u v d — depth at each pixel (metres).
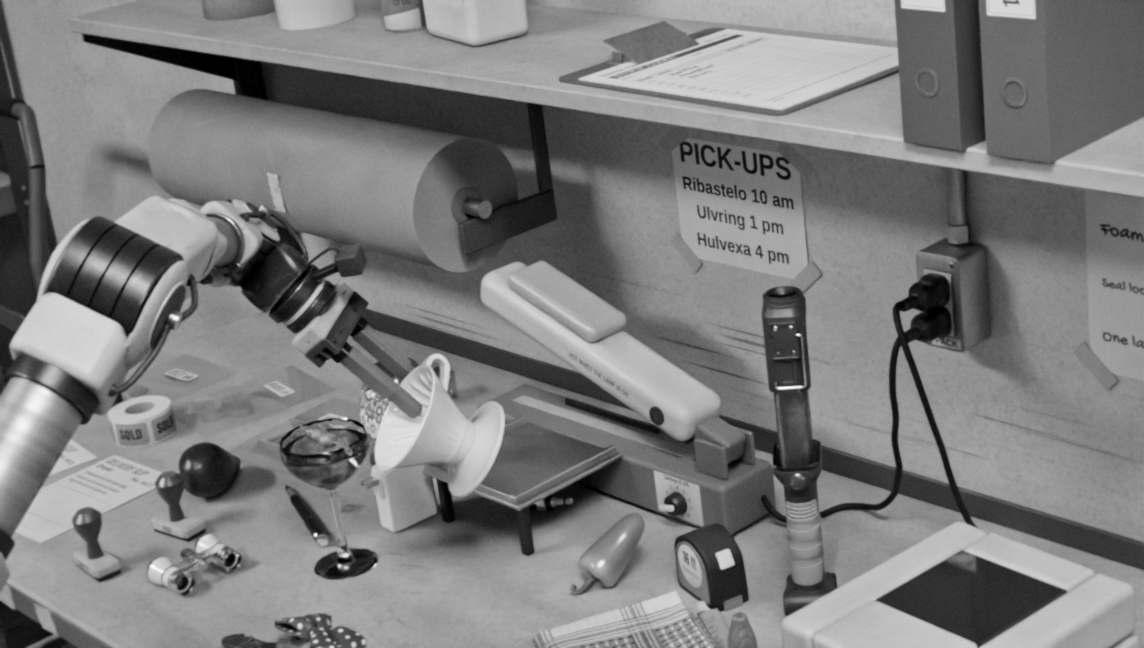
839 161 2.064
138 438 2.523
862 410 2.161
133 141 3.248
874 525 2.074
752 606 1.944
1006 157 1.522
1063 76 1.485
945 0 1.516
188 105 2.655
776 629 1.896
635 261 2.371
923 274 1.960
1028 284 1.928
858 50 1.894
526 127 2.445
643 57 1.963
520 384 2.572
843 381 2.168
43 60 3.401
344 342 1.924
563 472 2.113
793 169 2.116
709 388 2.124
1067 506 1.984
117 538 2.278
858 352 2.136
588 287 2.457
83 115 3.355
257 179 2.487
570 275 2.477
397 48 2.194
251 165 2.495
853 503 2.108
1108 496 1.940
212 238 1.656
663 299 2.355
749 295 2.238
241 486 2.374
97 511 2.184
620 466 2.174
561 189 2.433
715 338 2.307
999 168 1.540
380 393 1.955
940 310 1.944
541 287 2.216
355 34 2.299
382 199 2.291
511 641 1.938
